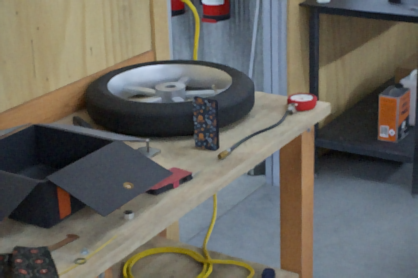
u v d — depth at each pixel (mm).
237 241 4120
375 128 4780
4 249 2192
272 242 4099
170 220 2362
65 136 2581
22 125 2632
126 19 3318
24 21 2872
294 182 3156
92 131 2635
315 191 4596
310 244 3286
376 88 5552
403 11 4221
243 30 4976
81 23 3108
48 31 2974
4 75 2836
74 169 2299
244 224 4278
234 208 4443
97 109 2901
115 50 3293
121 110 2832
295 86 4552
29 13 2885
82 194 2221
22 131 2594
